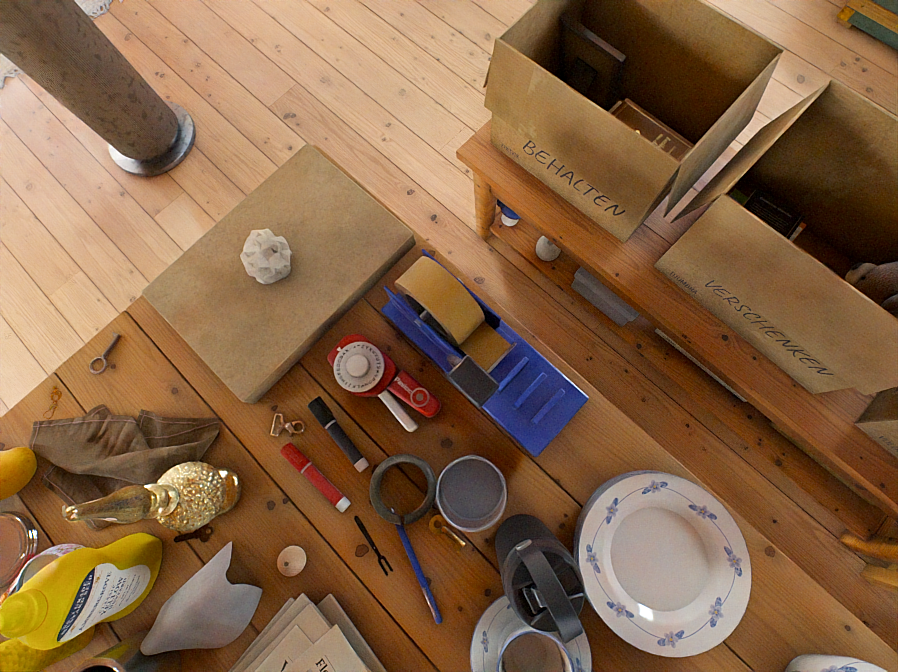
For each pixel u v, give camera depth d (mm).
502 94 908
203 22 1848
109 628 596
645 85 1042
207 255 690
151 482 608
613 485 572
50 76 1274
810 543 1256
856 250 963
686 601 546
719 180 829
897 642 1187
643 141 763
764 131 865
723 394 1273
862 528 1170
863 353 730
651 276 1007
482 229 1469
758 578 573
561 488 635
